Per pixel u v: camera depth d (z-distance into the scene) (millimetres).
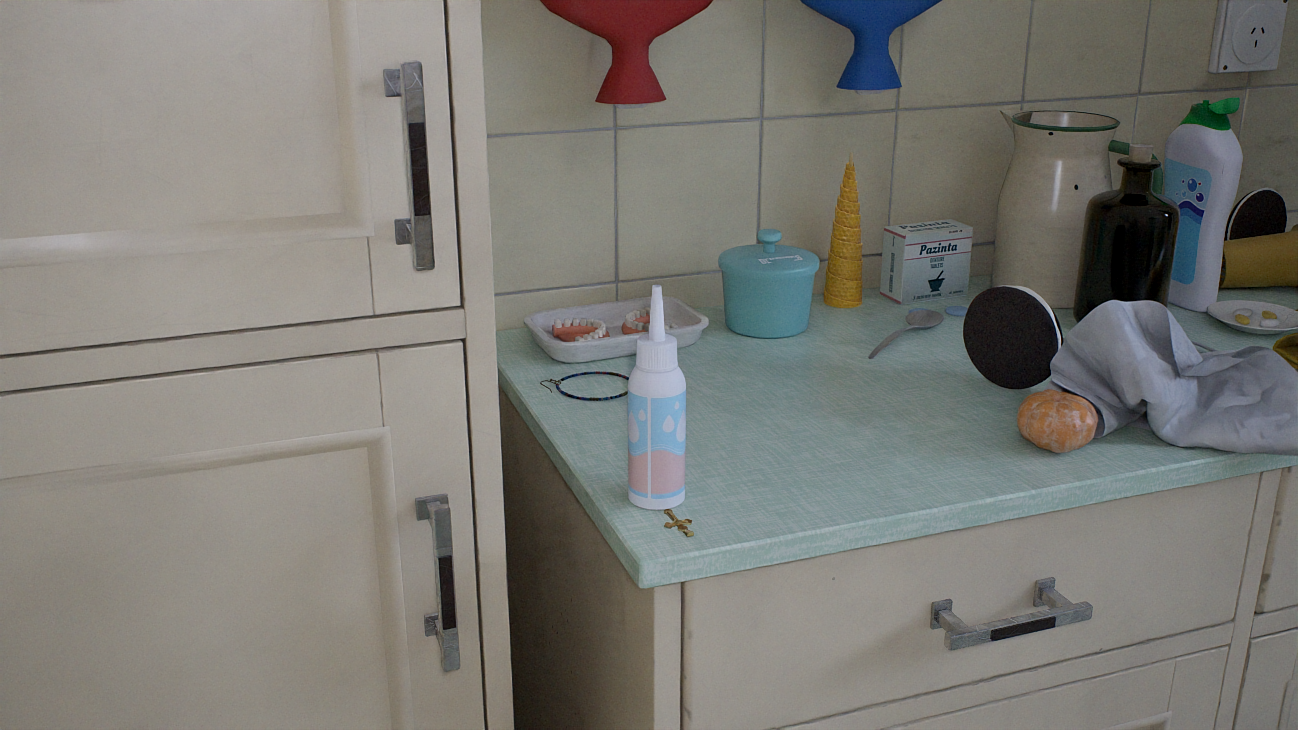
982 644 948
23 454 740
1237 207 1400
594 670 1005
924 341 1200
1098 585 970
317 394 789
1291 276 1331
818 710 913
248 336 763
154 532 788
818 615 883
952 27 1296
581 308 1221
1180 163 1271
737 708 885
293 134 738
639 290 1271
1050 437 942
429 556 854
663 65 1202
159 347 747
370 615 860
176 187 725
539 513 1123
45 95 686
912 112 1312
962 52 1309
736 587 850
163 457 768
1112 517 951
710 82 1224
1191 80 1423
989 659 956
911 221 1356
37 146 693
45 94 686
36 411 734
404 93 709
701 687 868
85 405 743
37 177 698
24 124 687
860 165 1312
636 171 1228
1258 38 1411
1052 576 950
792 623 877
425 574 857
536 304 1238
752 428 1004
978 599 931
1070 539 943
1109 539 958
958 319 1262
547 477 1077
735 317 1212
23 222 703
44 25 675
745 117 1249
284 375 778
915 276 1300
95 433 750
